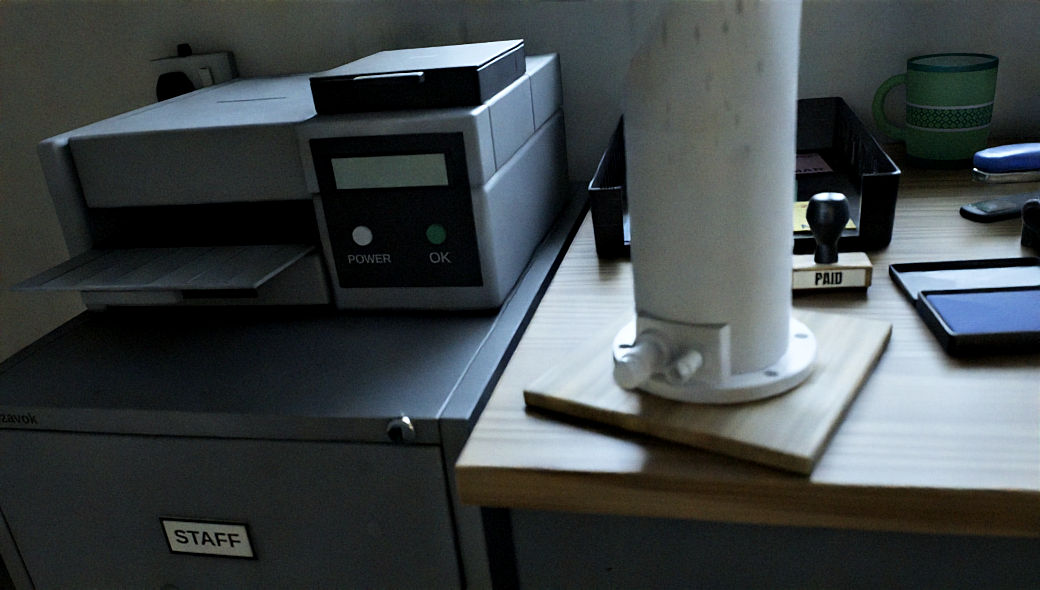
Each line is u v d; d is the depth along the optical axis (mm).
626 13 1056
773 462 442
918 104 892
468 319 743
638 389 512
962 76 854
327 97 730
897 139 949
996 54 981
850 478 429
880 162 754
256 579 694
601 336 586
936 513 419
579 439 488
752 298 479
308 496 645
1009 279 622
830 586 477
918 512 422
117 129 785
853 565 468
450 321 743
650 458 463
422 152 690
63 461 690
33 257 1428
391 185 707
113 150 772
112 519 705
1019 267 640
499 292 736
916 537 452
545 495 469
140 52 1228
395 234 727
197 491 669
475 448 490
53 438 682
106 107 1278
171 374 702
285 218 833
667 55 433
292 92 896
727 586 493
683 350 485
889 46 1005
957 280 630
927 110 885
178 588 721
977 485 413
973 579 455
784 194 469
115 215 843
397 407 608
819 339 548
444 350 689
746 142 443
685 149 448
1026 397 480
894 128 949
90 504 704
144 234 832
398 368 667
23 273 1447
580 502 466
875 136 1049
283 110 784
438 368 659
